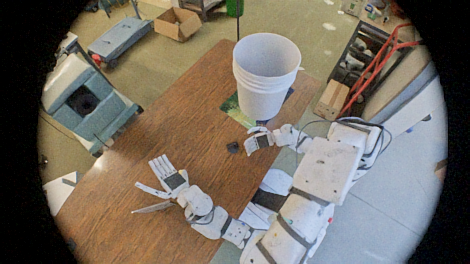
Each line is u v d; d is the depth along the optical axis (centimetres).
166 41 242.6
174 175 69.6
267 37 85.2
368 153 47.9
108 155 95.6
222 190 88.3
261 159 95.2
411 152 171.8
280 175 124.4
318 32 253.1
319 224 38.3
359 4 259.5
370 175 162.0
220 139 100.1
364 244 136.5
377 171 163.6
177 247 77.1
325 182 31.0
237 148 96.5
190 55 229.0
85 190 86.8
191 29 231.4
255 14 270.9
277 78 71.5
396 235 137.9
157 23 228.2
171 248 76.8
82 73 74.7
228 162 94.4
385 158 169.2
